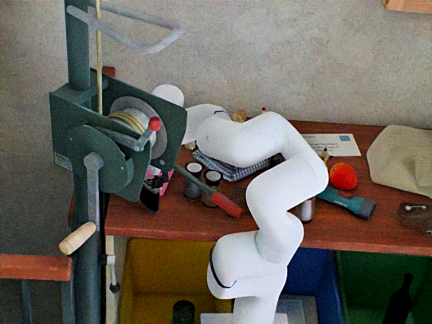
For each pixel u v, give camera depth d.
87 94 1.493
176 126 1.498
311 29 2.233
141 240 2.624
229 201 1.543
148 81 2.346
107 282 2.152
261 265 1.551
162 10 2.196
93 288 1.839
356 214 2.099
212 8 2.192
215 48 2.273
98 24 1.333
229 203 1.540
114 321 2.282
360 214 2.069
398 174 2.157
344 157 2.297
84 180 1.516
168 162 1.564
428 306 2.656
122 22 2.221
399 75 2.330
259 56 2.289
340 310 2.446
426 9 2.093
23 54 2.290
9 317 3.040
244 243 1.549
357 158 2.298
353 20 2.214
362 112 2.416
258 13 2.201
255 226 2.029
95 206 1.515
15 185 2.611
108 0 2.178
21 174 2.581
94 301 1.871
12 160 2.543
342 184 2.137
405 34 2.243
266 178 1.430
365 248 2.022
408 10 2.095
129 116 1.491
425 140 2.178
